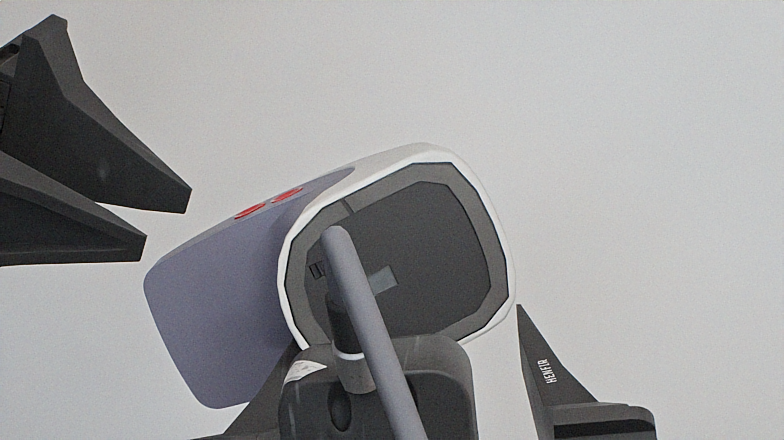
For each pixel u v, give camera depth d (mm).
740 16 859
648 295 858
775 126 853
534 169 871
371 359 369
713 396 850
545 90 872
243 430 526
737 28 859
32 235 576
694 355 853
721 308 852
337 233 377
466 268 546
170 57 905
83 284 905
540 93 873
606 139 866
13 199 569
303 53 894
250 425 527
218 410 890
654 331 857
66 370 904
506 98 875
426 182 538
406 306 542
